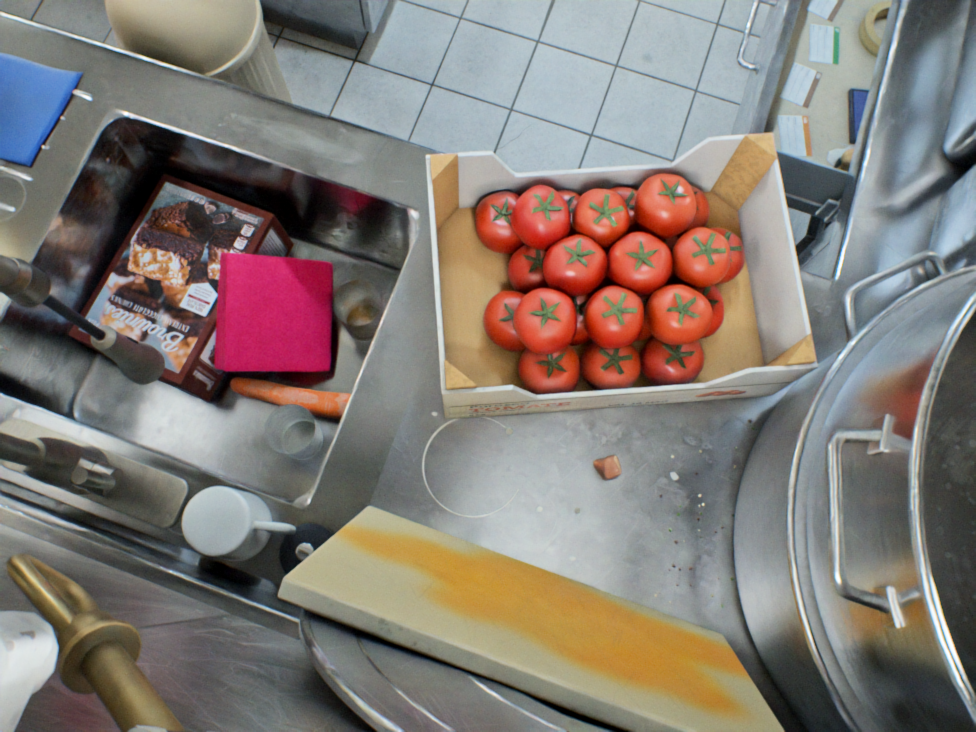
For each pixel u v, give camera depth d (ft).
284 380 4.068
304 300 3.907
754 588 2.822
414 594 2.266
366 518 2.873
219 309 3.722
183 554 3.029
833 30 4.509
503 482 3.122
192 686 1.517
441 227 3.378
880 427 2.044
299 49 7.027
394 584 2.292
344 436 3.167
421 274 3.343
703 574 3.036
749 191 3.233
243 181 3.797
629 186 3.327
